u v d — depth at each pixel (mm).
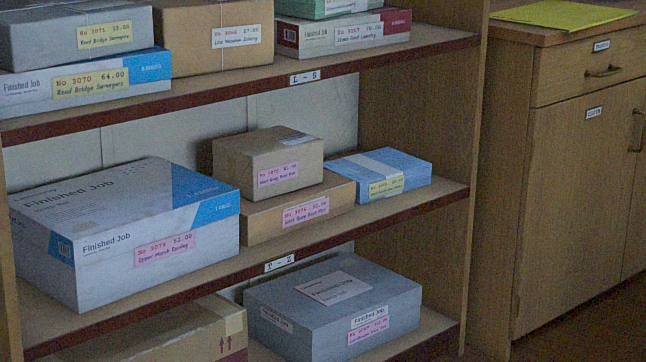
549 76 2012
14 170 1731
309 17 1768
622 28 2144
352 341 2050
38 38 1362
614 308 2502
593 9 2199
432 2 2072
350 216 1936
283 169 1841
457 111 2089
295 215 1847
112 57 1459
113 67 1454
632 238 2478
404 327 2163
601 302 2533
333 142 2289
